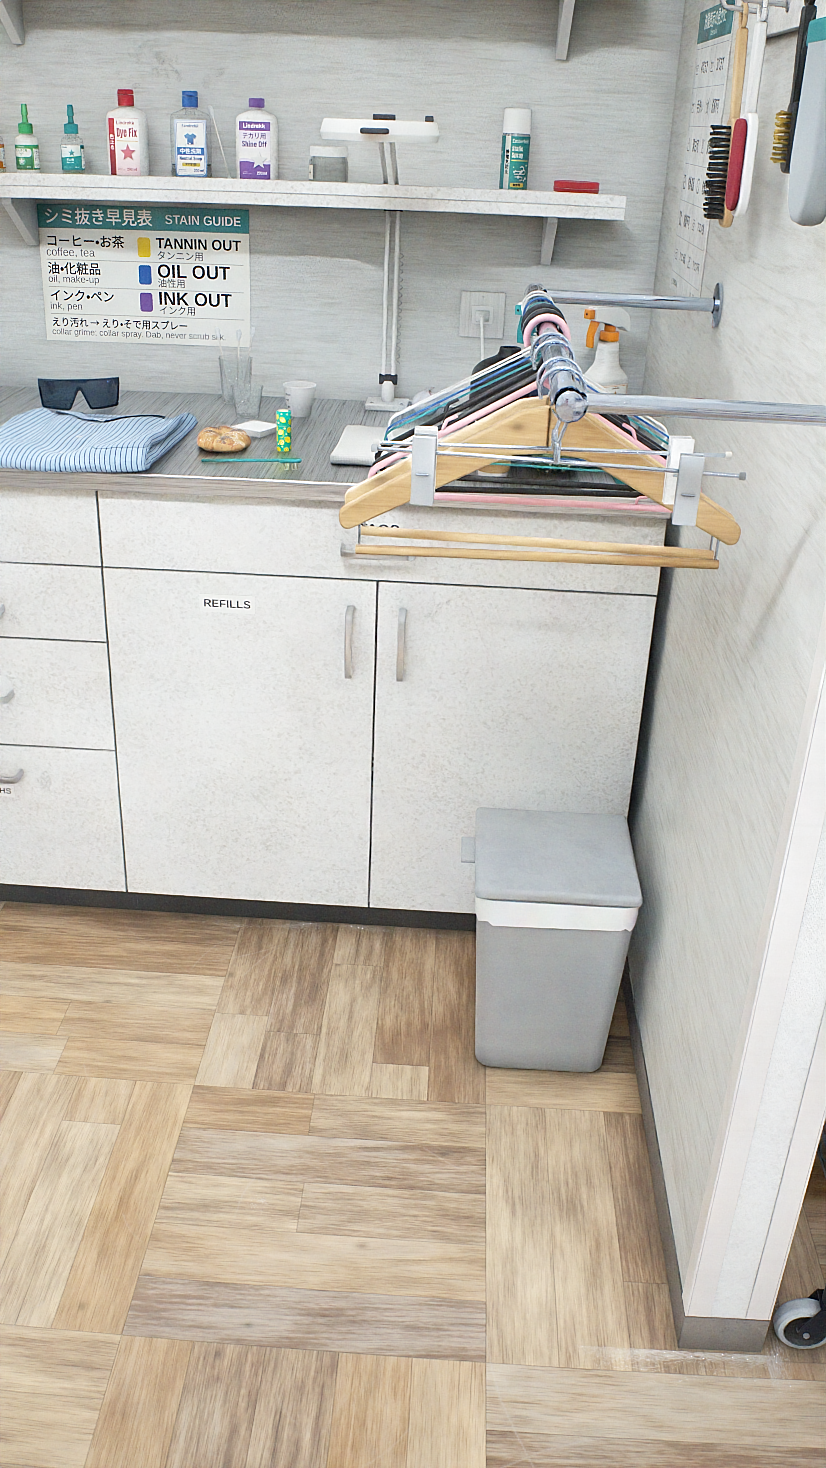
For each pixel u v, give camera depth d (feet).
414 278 7.586
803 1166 4.563
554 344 4.127
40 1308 5.116
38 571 6.518
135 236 7.550
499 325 7.656
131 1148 5.944
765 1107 4.455
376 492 4.378
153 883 7.369
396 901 7.331
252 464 6.411
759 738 4.415
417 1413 4.761
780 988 4.201
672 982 5.753
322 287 7.639
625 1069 6.571
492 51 6.994
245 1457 4.571
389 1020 6.864
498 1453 4.622
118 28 7.037
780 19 4.411
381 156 6.522
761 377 4.657
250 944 7.436
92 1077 6.369
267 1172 5.845
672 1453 4.639
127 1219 5.559
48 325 7.820
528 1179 5.864
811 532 3.896
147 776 7.042
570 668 6.603
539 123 7.153
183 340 7.820
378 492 4.376
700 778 5.399
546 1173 5.901
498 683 6.665
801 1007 4.245
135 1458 4.546
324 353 7.820
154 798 7.104
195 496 6.290
